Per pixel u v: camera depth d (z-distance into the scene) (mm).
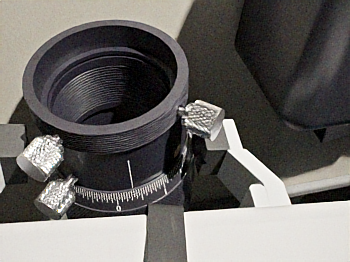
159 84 195
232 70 240
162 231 135
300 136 310
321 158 343
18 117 220
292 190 355
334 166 359
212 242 137
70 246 129
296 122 182
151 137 159
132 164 166
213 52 226
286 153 322
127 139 153
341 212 152
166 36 180
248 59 205
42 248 127
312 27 155
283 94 180
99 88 207
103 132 149
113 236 133
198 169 184
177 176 188
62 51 184
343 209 153
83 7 185
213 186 327
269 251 138
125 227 136
